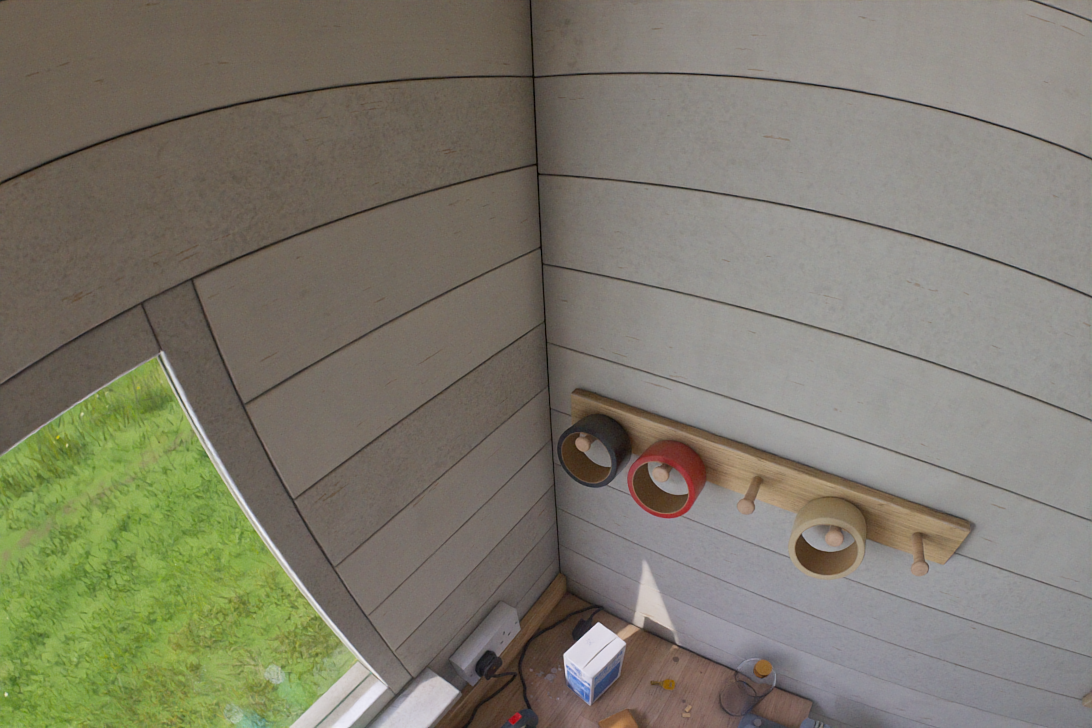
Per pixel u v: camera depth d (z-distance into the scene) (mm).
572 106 460
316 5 242
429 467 529
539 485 785
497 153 463
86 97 147
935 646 528
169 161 209
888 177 330
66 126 144
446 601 641
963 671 513
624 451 623
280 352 329
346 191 334
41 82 119
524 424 684
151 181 204
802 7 290
